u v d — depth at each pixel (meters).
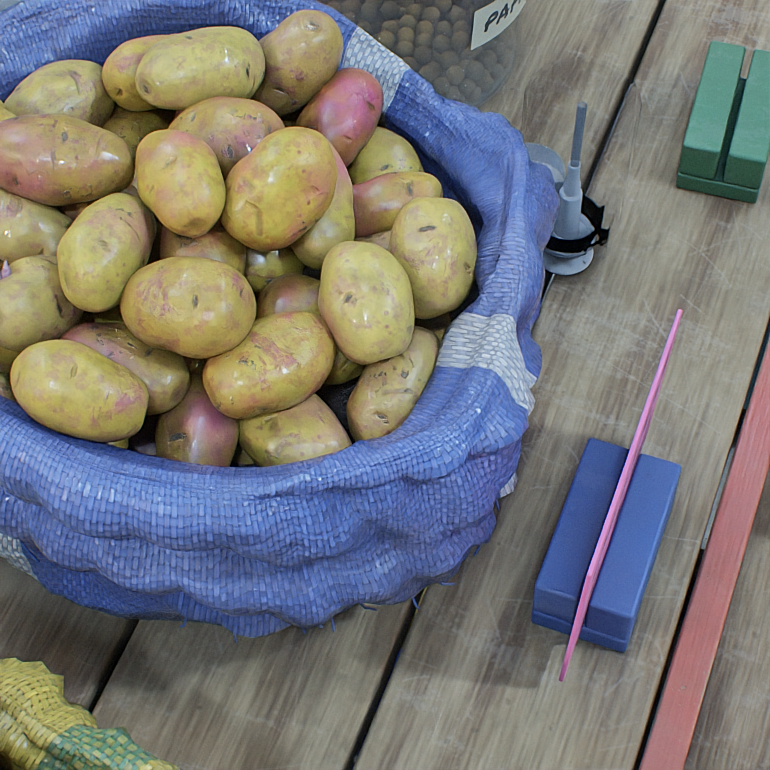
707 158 0.949
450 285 0.710
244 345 0.686
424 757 0.766
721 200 0.969
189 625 0.807
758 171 0.945
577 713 0.779
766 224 0.958
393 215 0.757
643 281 0.933
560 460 0.863
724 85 0.974
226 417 0.702
